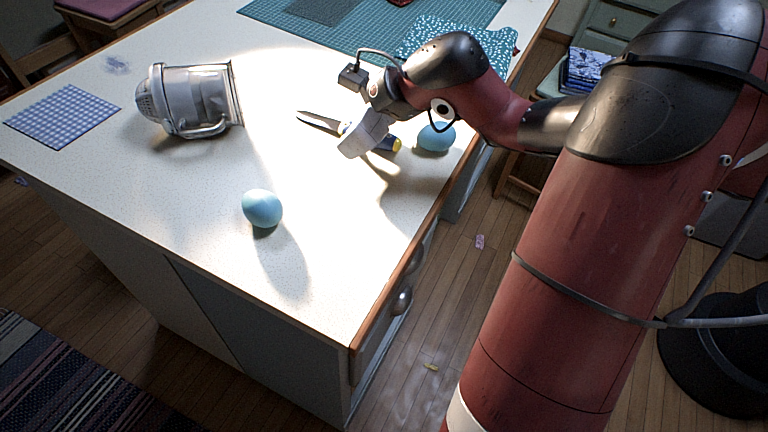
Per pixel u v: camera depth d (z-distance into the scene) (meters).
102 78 0.869
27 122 0.772
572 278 0.254
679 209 0.231
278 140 0.809
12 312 1.448
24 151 0.734
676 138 0.226
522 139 0.591
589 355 0.253
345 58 0.993
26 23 2.038
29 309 1.464
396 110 0.684
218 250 0.653
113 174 0.722
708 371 1.405
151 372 1.378
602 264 0.245
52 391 1.312
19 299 1.481
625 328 0.249
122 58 0.914
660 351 1.578
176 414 1.308
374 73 0.968
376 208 0.732
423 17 1.120
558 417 0.264
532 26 1.169
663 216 0.232
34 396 1.299
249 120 0.835
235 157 0.772
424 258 1.144
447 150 0.837
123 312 1.488
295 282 0.633
